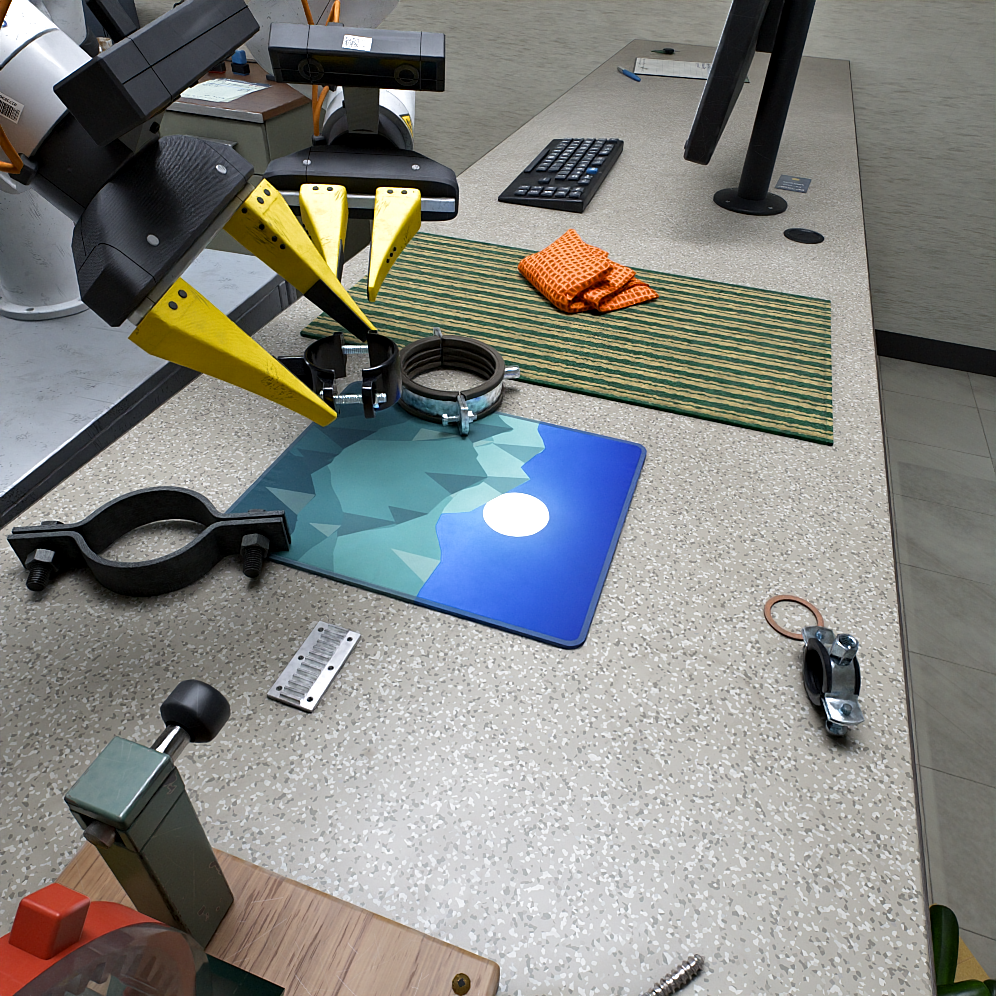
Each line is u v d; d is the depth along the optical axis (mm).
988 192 2389
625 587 561
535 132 1529
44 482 669
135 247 358
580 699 483
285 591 545
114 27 313
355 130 575
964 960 1226
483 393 700
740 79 1033
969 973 1211
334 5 561
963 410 2533
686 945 374
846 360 842
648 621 536
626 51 2272
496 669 499
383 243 525
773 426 727
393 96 609
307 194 547
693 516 626
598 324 878
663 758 453
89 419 710
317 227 529
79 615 521
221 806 420
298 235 459
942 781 1475
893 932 382
